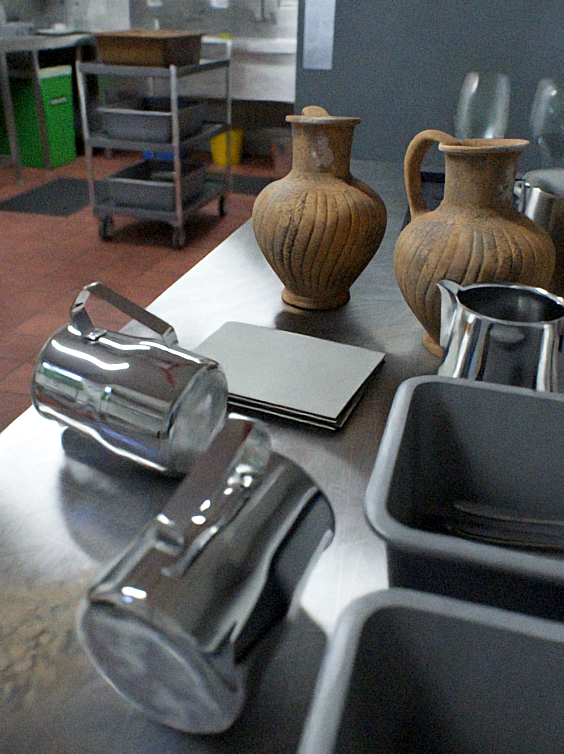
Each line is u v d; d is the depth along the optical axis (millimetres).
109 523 435
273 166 5332
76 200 4387
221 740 310
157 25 5469
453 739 280
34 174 4989
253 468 339
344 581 397
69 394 455
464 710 273
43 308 2889
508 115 2313
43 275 3224
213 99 5701
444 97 2346
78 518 438
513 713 267
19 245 3593
